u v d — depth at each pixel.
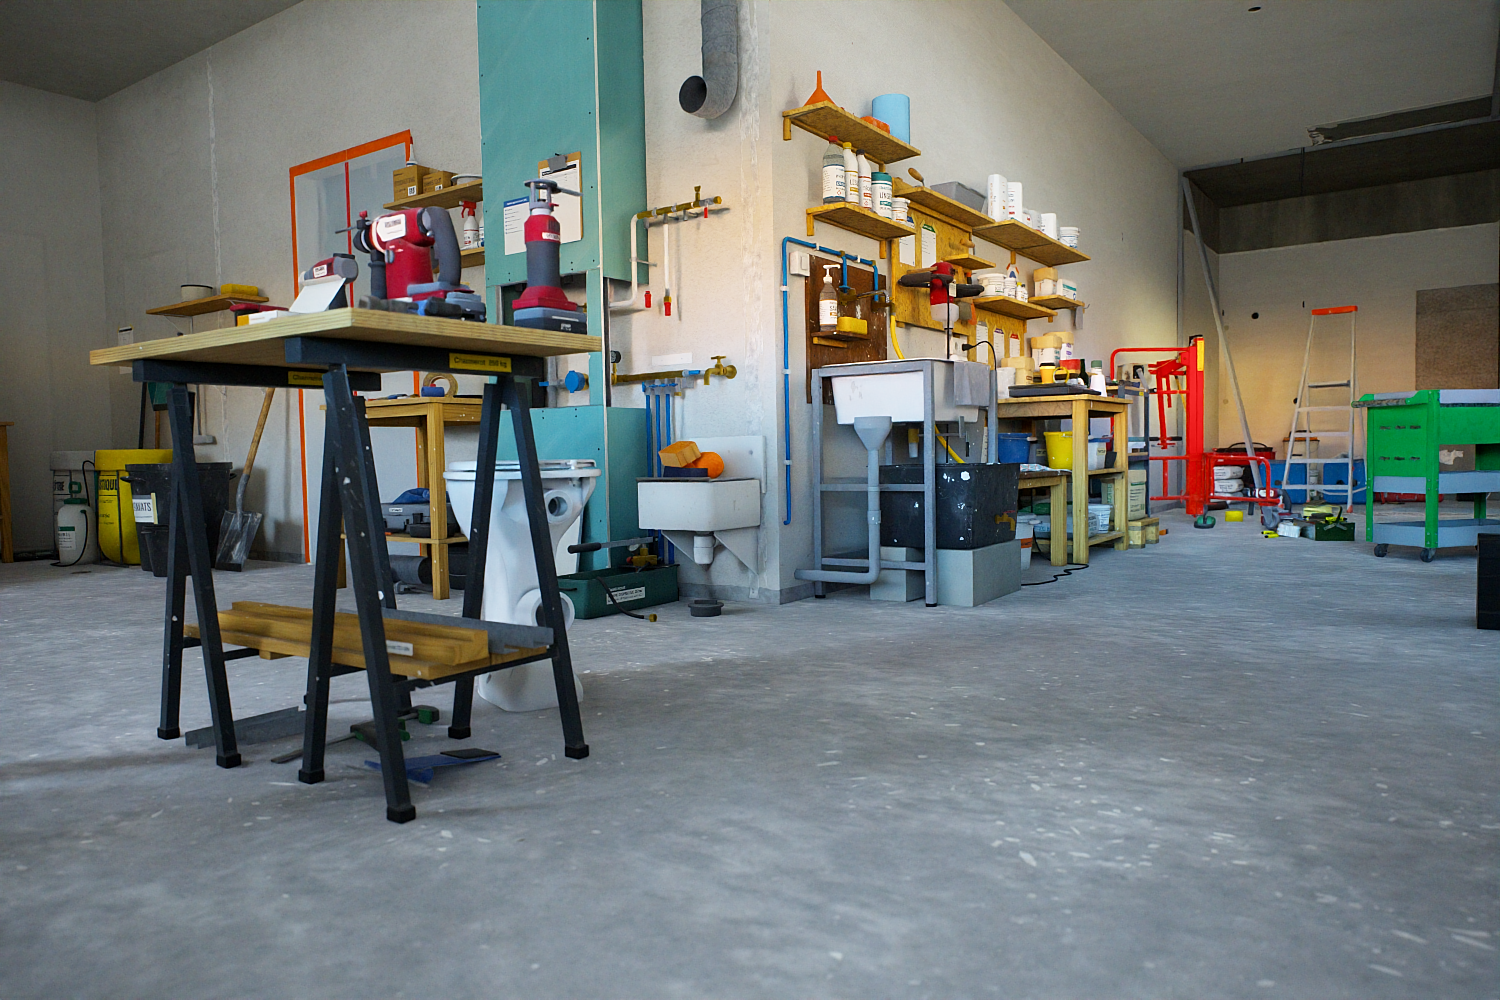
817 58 3.840
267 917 1.233
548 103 3.838
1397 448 4.667
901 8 4.404
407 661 1.645
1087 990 1.032
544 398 4.253
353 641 1.756
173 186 6.066
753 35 3.613
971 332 5.045
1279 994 1.018
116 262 6.544
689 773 1.758
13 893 1.317
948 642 2.901
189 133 5.926
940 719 2.077
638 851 1.416
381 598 2.173
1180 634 2.955
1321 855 1.358
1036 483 4.403
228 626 1.987
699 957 1.115
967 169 5.011
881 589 3.734
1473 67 6.446
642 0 3.900
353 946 1.156
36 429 6.354
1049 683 2.374
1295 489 8.962
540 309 1.789
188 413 1.900
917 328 4.574
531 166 3.908
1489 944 1.110
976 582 3.553
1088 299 6.658
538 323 1.790
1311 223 9.727
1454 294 9.105
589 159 3.731
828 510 3.949
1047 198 5.978
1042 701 2.208
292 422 5.455
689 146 3.805
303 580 4.711
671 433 3.927
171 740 2.031
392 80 4.809
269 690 2.458
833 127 3.777
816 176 3.844
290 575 4.928
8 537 5.840
